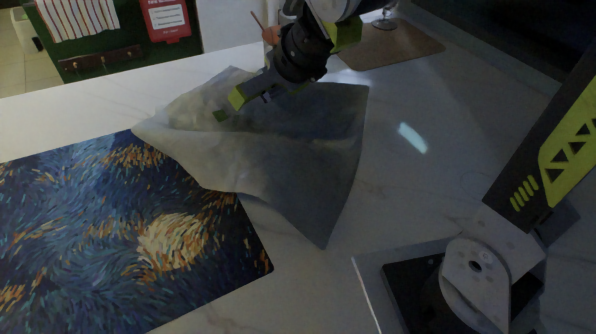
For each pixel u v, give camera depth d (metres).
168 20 1.590
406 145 0.604
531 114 0.684
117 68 1.670
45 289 0.400
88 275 0.414
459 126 0.647
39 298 0.393
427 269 0.415
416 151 0.594
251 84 0.406
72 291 0.400
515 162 0.224
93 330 0.372
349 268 0.437
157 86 0.695
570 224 0.266
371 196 0.520
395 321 0.385
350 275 0.430
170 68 0.744
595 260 0.460
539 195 0.220
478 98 0.715
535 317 0.314
